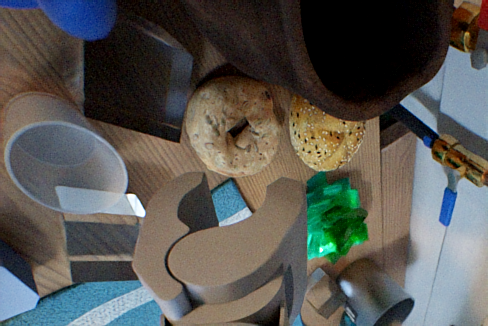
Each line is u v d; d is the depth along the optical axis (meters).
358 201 0.462
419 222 0.646
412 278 0.830
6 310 0.280
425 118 0.468
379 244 0.657
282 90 0.331
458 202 0.516
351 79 0.216
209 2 0.185
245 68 0.223
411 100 0.470
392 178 0.534
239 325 0.145
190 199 0.191
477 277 0.594
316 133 0.341
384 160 0.492
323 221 0.446
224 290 0.148
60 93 0.240
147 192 0.323
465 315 0.715
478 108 0.365
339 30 0.239
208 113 0.280
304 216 0.192
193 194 0.193
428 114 0.459
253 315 0.155
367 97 0.201
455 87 0.374
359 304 0.612
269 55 0.175
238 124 0.329
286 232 0.171
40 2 0.095
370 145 0.454
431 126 0.467
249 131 0.326
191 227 0.196
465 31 0.281
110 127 0.271
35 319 0.341
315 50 0.247
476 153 0.404
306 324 0.714
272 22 0.153
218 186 0.362
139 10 0.234
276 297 0.164
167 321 0.166
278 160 0.385
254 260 0.156
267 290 0.163
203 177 0.210
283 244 0.168
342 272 0.641
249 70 0.223
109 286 0.364
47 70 0.229
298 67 0.162
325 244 0.504
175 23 0.250
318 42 0.249
